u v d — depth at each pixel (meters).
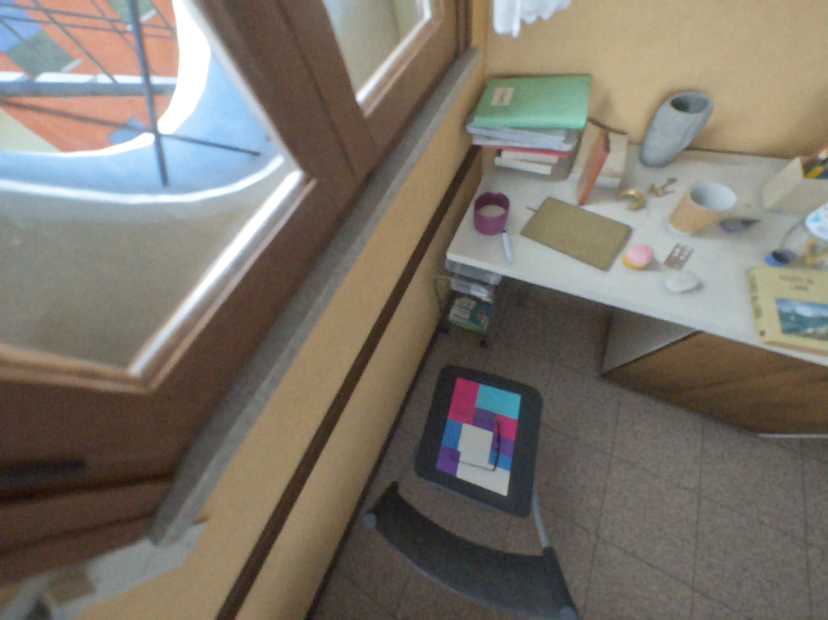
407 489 1.253
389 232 0.707
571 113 0.763
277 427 0.549
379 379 0.977
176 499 0.362
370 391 0.936
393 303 0.836
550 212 0.858
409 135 0.621
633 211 0.823
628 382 1.207
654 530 1.045
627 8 0.703
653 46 0.739
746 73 0.710
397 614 1.074
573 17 0.757
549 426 1.260
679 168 0.860
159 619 0.436
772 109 0.743
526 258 0.819
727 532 1.008
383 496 0.648
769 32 0.642
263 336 0.444
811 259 0.658
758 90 0.725
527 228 0.848
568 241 0.801
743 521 1.013
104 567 0.330
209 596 0.526
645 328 1.031
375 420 1.079
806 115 0.726
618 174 0.847
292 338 0.440
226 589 0.566
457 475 0.858
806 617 0.891
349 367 0.744
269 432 0.532
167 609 0.444
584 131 0.925
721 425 1.147
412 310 1.062
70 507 0.276
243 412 0.399
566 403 1.288
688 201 0.686
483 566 0.572
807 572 0.932
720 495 1.054
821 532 0.966
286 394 0.542
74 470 0.256
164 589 0.426
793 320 0.593
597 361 1.343
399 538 0.575
